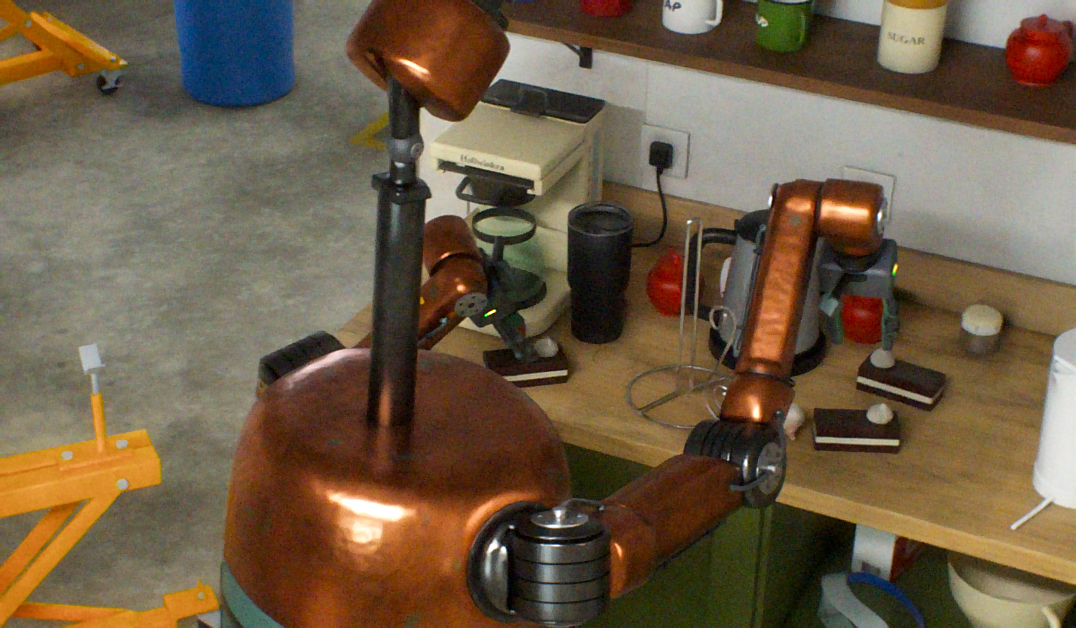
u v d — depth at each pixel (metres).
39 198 5.467
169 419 4.526
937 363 3.079
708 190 3.332
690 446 2.382
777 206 2.475
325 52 6.394
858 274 2.530
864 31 3.038
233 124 5.907
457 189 2.997
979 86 2.864
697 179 3.332
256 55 5.925
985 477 2.813
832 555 3.278
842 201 2.442
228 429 4.496
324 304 4.993
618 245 3.014
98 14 6.639
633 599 3.051
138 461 3.550
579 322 3.098
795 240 2.454
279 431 2.163
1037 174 3.064
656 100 3.296
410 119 2.023
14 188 5.517
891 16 2.871
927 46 2.878
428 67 1.947
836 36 3.018
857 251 2.490
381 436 2.159
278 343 4.825
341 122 5.934
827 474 2.812
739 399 2.405
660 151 3.299
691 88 3.257
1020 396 3.001
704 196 3.341
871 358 2.988
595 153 3.135
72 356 4.755
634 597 3.048
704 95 3.253
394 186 2.049
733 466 2.324
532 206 3.186
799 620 3.130
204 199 5.481
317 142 5.811
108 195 5.491
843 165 3.201
